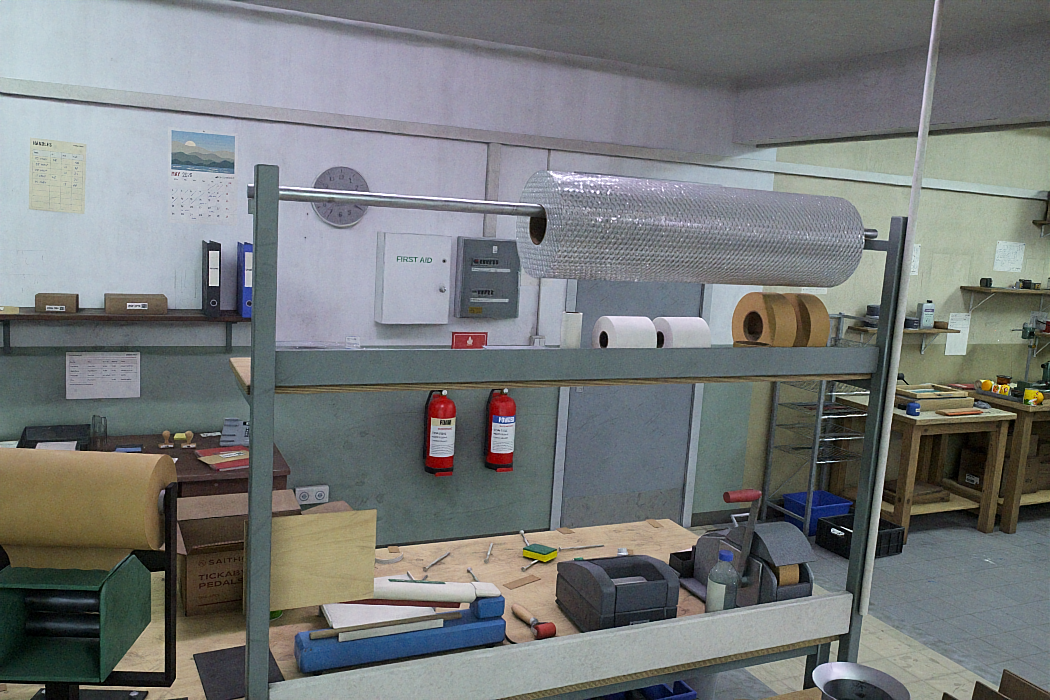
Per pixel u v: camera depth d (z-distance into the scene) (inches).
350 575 61.54
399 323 166.73
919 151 75.04
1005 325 247.64
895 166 220.86
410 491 179.51
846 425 223.61
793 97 180.48
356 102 162.63
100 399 152.37
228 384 161.01
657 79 188.41
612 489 200.45
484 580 89.20
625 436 199.64
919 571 192.25
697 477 210.11
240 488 138.95
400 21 158.86
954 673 147.18
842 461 225.03
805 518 205.14
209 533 85.96
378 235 167.21
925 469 238.59
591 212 63.80
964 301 239.11
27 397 147.59
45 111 142.15
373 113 164.25
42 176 143.33
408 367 60.19
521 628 79.21
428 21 157.40
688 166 195.17
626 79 185.30
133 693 64.06
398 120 164.86
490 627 74.79
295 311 164.00
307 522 59.63
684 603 86.72
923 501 219.95
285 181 159.55
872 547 80.08
